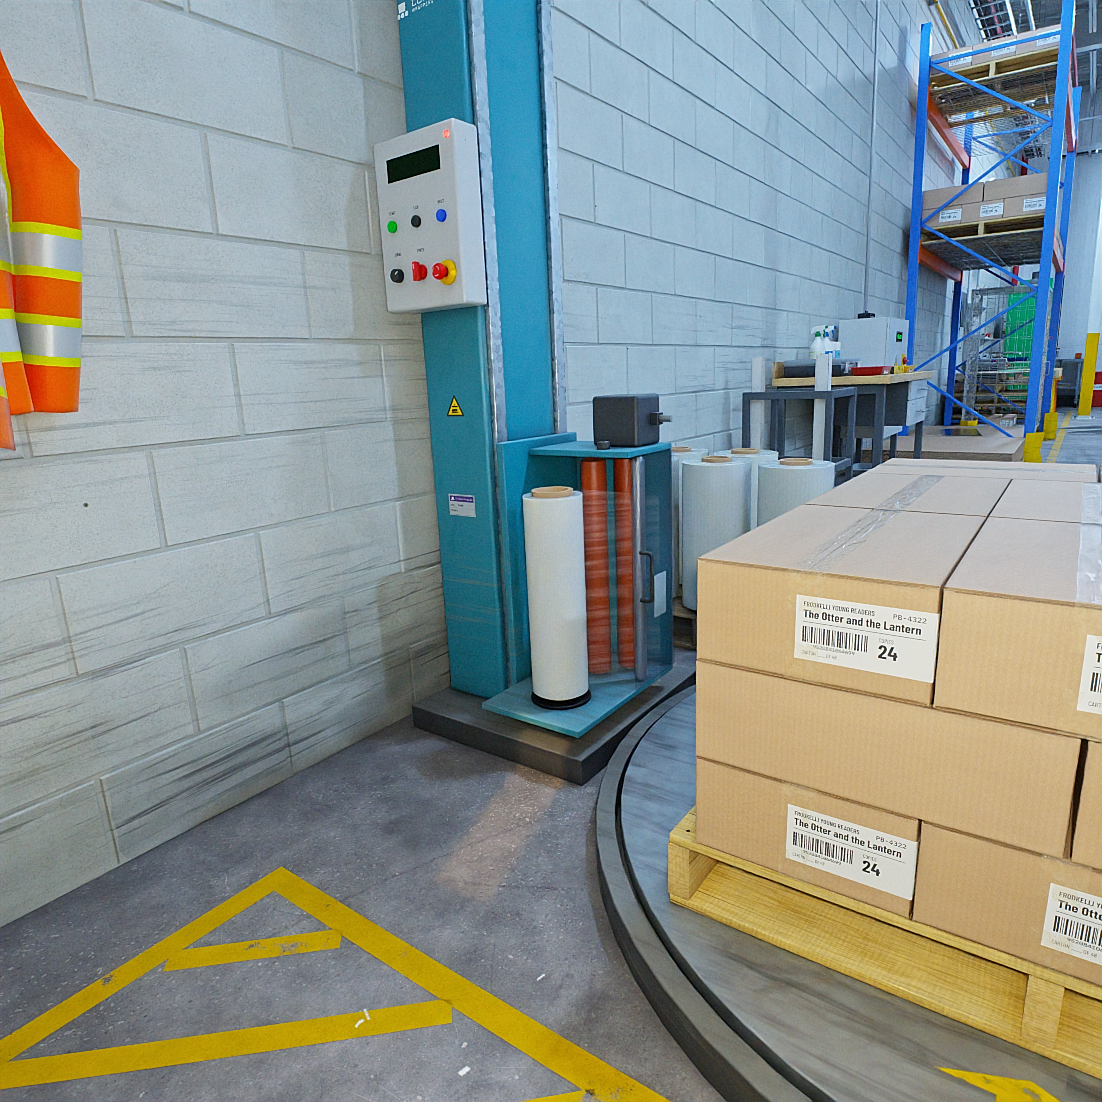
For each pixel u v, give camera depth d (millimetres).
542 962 1154
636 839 1328
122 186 1305
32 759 1285
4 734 1246
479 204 1615
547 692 1732
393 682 1978
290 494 1659
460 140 1547
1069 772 786
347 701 1856
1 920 1268
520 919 1249
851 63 4644
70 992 1126
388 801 1624
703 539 2326
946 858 887
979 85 5665
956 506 1272
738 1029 951
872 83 5075
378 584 1903
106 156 1278
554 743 1716
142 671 1429
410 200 1640
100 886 1373
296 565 1691
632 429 1736
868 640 886
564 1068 971
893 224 5975
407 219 1658
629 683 1862
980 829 855
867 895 959
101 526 1340
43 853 1315
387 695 1965
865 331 4719
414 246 1663
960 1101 820
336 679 1820
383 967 1157
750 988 992
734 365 3611
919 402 4339
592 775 1679
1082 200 12633
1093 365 10199
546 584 1664
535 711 1729
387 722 1975
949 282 8407
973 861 868
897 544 1024
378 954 1183
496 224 1709
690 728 1733
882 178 5533
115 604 1375
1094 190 12504
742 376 3707
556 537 1635
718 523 2297
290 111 1554
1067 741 781
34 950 1215
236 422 1533
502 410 1775
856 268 5191
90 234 1272
